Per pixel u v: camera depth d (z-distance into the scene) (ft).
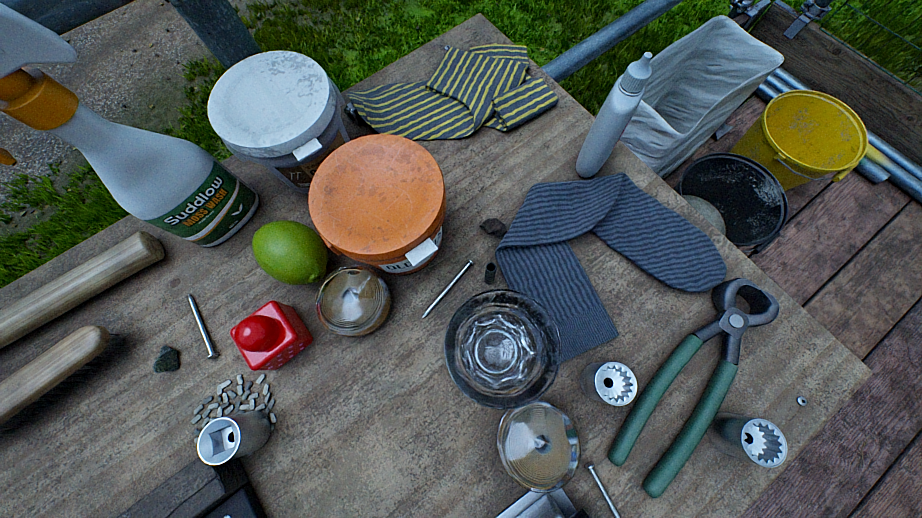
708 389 0.981
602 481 0.946
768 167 3.725
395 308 1.110
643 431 0.983
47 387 0.959
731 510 0.919
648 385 0.993
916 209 4.178
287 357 1.039
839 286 3.899
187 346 1.085
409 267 1.047
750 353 1.044
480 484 0.950
